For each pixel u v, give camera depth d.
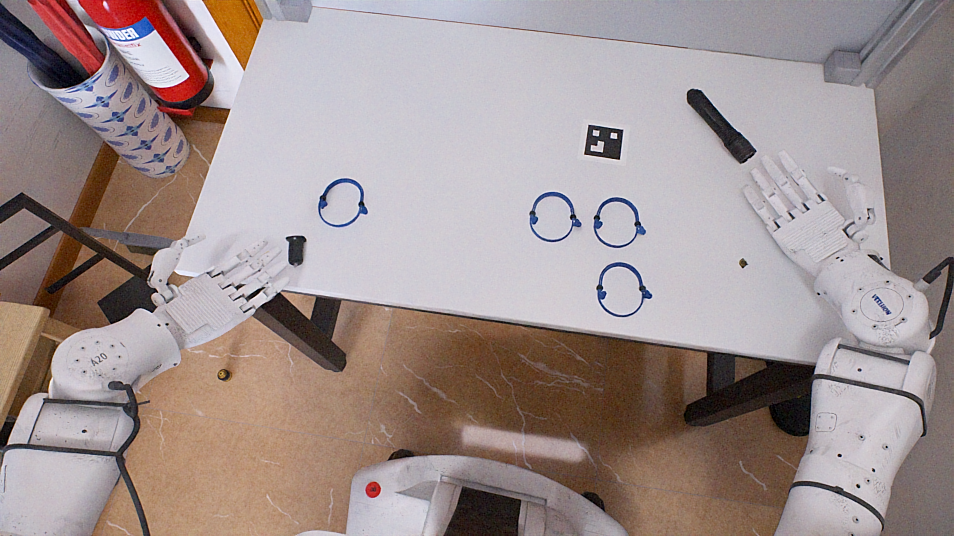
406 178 0.915
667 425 1.556
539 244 0.874
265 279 0.798
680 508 1.485
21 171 1.530
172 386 1.608
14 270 1.550
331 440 1.553
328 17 1.029
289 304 1.169
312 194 0.908
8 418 1.278
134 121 1.603
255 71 0.990
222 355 1.637
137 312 0.673
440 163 0.924
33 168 1.566
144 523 0.572
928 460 1.172
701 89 0.966
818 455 0.582
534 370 1.611
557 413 1.571
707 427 1.553
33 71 1.440
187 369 1.624
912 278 1.299
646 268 0.859
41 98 1.560
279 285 0.800
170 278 1.718
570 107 0.957
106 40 1.458
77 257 1.745
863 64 0.929
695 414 1.468
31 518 0.519
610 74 0.979
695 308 0.837
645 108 0.955
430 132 0.944
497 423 1.564
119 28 1.285
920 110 1.349
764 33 0.942
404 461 1.176
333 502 1.500
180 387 1.607
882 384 0.597
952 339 1.152
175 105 1.537
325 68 0.991
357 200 0.903
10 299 1.550
